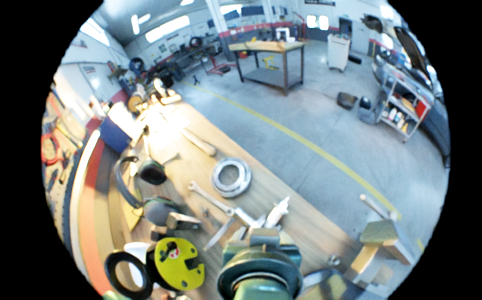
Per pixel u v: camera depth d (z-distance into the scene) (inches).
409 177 23.89
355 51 145.55
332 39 63.44
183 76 184.58
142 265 3.73
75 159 7.14
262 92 85.32
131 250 6.46
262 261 2.47
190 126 21.48
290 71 99.52
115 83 43.52
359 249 5.84
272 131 62.18
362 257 3.95
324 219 9.02
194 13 168.46
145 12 58.89
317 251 7.50
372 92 63.29
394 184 28.09
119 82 48.24
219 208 12.11
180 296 5.54
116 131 21.74
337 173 42.15
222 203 12.36
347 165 42.42
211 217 11.68
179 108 27.47
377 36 69.27
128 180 17.69
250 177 12.81
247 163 14.45
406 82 17.97
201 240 10.35
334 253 6.77
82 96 11.54
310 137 54.91
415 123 32.84
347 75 82.79
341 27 144.65
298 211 10.20
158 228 11.33
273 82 78.69
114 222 10.99
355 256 5.59
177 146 19.27
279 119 65.89
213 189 13.51
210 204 12.55
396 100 29.59
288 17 199.14
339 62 77.75
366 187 34.40
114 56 52.06
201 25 206.90
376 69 47.29
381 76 42.95
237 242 4.79
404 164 28.85
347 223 30.37
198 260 9.02
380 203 27.96
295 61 115.04
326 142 51.24
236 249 3.97
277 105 73.11
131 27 72.97
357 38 118.38
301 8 150.33
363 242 4.68
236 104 83.20
